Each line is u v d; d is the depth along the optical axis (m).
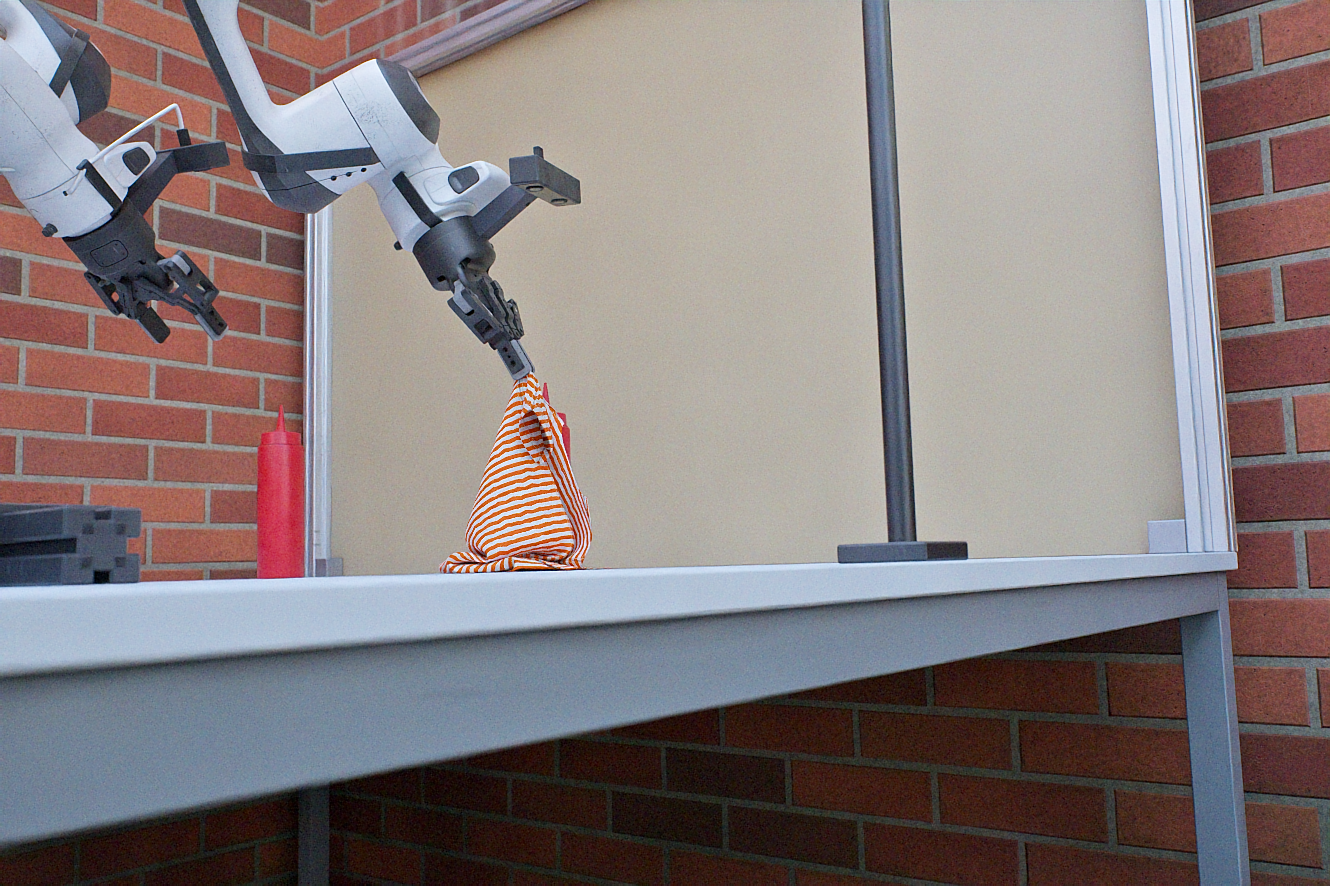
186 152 1.194
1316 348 1.263
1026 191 1.394
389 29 2.306
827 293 1.562
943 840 1.484
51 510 0.579
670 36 1.770
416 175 1.155
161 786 0.298
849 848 1.564
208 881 2.076
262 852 2.167
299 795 2.153
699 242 1.707
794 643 0.542
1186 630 1.199
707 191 1.704
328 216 2.291
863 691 1.568
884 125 0.723
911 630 0.638
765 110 1.648
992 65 1.433
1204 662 1.186
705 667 0.486
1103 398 1.320
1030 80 1.401
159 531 2.060
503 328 1.159
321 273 2.266
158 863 2.005
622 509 1.766
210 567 2.133
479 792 2.001
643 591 0.443
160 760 0.299
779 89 1.635
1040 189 1.383
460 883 2.014
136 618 0.287
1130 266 1.311
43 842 1.857
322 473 2.237
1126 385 1.304
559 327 1.879
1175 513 1.262
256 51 2.312
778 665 0.530
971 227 1.436
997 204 1.417
